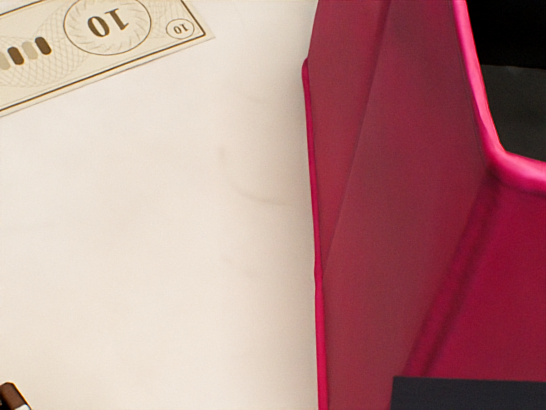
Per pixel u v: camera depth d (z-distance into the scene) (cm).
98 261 66.4
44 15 74.6
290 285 67.0
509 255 39.7
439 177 42.6
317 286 66.7
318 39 67.1
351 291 57.4
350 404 55.7
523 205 37.8
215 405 62.9
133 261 66.7
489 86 74.1
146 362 63.7
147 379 63.2
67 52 73.3
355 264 56.9
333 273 62.4
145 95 72.4
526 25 72.3
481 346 43.9
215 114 72.2
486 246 39.6
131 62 73.4
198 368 63.9
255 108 72.8
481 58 74.5
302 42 75.7
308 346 65.2
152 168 69.8
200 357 64.2
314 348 65.2
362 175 56.2
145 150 70.4
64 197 68.2
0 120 70.4
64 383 62.6
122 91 72.3
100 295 65.4
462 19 39.6
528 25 72.3
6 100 71.1
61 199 68.1
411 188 46.3
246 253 67.7
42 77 72.2
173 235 67.8
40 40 73.5
